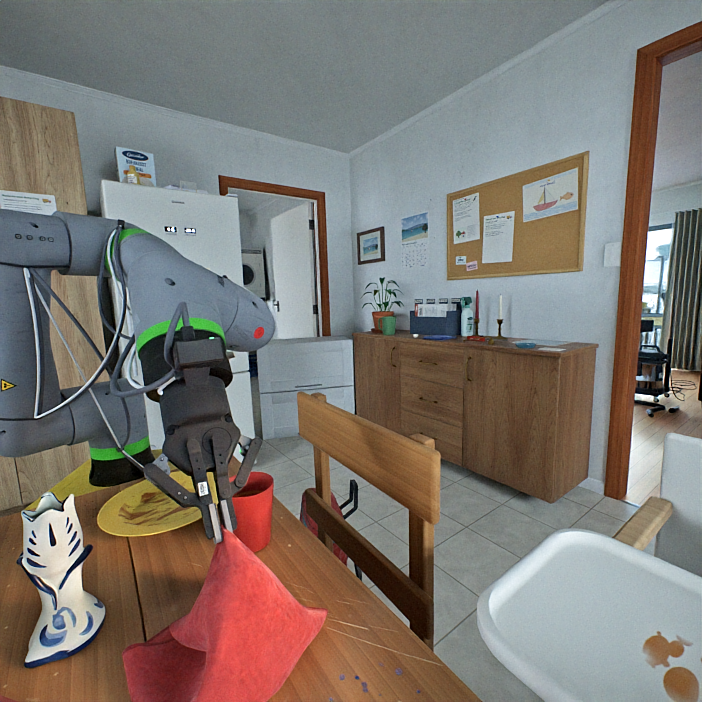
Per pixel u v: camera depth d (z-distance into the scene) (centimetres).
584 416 188.3
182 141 256.3
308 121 271.3
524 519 175.7
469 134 236.2
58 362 192.0
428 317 253.2
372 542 163.2
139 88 222.9
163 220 192.9
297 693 31.8
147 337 41.4
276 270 397.9
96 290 198.8
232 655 30.0
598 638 34.8
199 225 203.8
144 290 43.6
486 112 225.1
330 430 66.4
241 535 48.8
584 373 183.1
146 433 96.5
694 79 233.8
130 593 43.4
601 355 189.0
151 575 46.2
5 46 183.5
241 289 55.8
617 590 40.3
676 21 152.6
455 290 259.5
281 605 34.2
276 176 299.7
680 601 38.6
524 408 181.3
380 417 275.5
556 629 35.8
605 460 192.8
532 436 179.5
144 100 236.0
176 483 37.1
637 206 169.1
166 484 36.7
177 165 255.9
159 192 190.5
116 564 48.4
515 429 186.5
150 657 34.4
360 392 292.7
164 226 193.4
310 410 72.6
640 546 49.4
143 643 35.4
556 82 191.9
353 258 351.3
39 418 74.8
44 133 180.4
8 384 70.4
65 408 81.3
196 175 263.8
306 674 33.3
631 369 180.2
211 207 206.6
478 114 229.6
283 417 291.4
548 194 200.0
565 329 202.0
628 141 170.2
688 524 57.4
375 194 315.9
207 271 50.0
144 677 32.4
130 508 60.1
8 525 58.1
